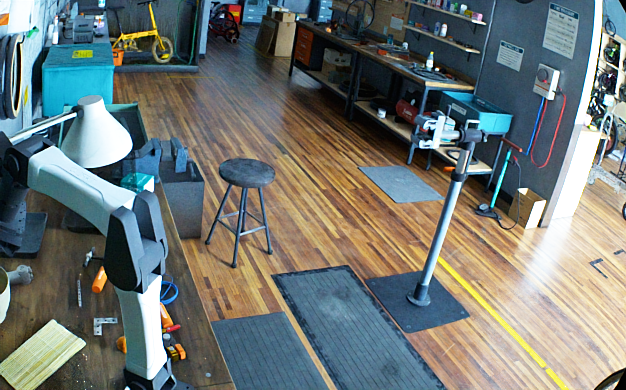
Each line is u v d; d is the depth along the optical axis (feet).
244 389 6.823
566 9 11.298
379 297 9.316
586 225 13.829
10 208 2.468
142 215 2.309
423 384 7.350
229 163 9.338
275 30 27.755
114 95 17.855
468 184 15.156
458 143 16.336
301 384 7.079
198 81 20.975
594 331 8.884
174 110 17.158
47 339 3.255
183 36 24.061
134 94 18.244
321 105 20.288
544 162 12.885
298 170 14.082
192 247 9.900
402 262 10.573
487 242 11.922
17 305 3.516
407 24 18.423
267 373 7.187
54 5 14.063
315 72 22.164
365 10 21.030
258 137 15.933
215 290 8.807
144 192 2.314
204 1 21.811
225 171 9.069
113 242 2.152
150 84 19.695
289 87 22.124
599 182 17.999
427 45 17.439
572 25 11.221
